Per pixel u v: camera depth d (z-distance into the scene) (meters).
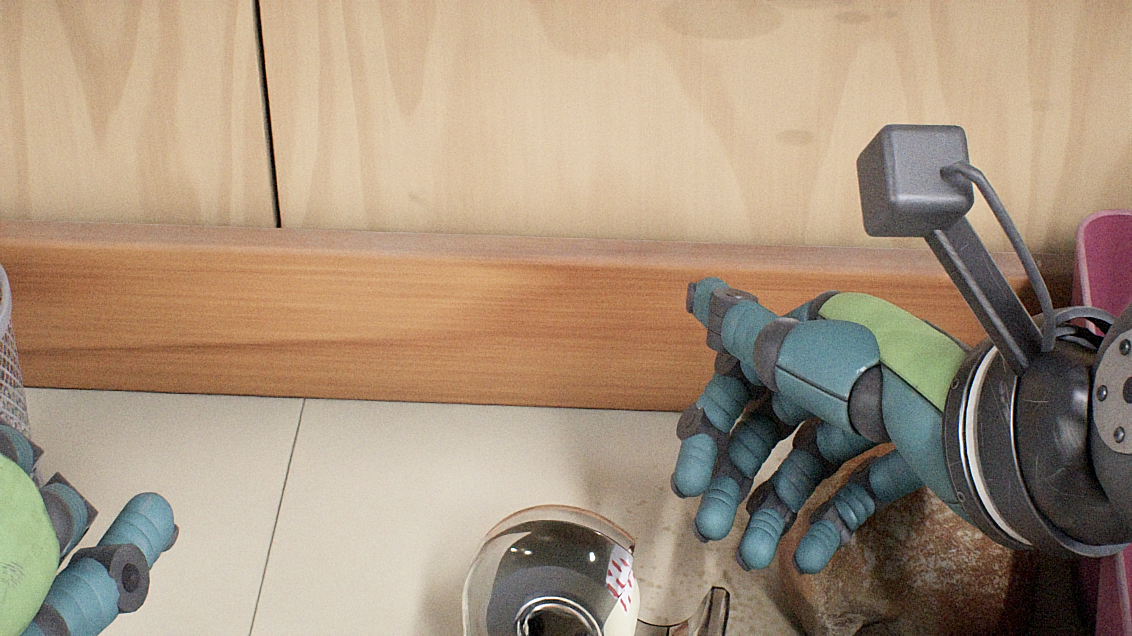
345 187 0.923
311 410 0.958
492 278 0.920
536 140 0.904
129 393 0.968
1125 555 0.782
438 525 0.903
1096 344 0.672
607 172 0.909
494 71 0.888
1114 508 0.619
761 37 0.870
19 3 0.889
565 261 0.913
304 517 0.908
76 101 0.911
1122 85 0.869
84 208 0.940
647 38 0.875
